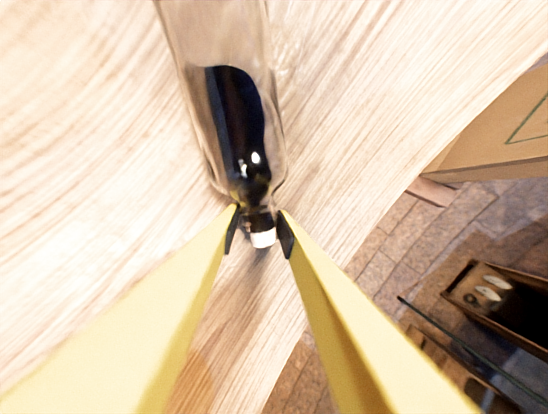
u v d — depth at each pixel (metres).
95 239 0.074
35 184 0.069
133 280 0.079
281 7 0.078
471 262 1.150
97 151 0.071
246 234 0.087
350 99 0.090
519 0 0.100
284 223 0.062
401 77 0.094
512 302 1.156
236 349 0.093
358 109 0.091
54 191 0.070
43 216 0.071
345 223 0.099
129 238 0.076
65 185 0.071
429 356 1.033
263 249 0.090
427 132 0.102
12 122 0.067
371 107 0.093
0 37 0.065
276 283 0.094
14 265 0.072
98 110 0.070
